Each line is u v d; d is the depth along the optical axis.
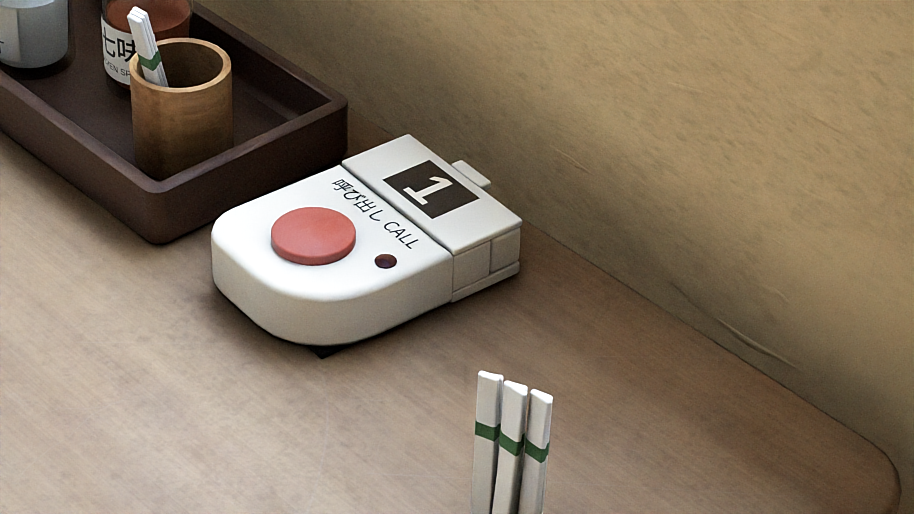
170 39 0.855
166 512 0.720
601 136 0.858
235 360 0.782
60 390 0.766
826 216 0.784
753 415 0.768
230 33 0.904
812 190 0.784
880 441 0.810
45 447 0.743
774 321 0.826
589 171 0.871
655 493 0.736
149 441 0.747
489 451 0.690
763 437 0.759
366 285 0.776
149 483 0.731
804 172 0.784
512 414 0.675
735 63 0.788
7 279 0.813
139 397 0.764
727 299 0.841
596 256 0.889
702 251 0.841
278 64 0.887
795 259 0.805
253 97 0.903
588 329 0.802
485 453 0.691
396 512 0.724
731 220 0.822
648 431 0.760
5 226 0.839
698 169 0.824
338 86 0.975
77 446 0.744
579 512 0.727
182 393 0.767
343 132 0.873
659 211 0.850
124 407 0.760
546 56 0.863
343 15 0.951
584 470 0.743
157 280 0.816
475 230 0.803
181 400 0.764
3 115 0.878
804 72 0.764
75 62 0.919
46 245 0.830
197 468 0.737
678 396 0.775
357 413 0.762
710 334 0.857
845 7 0.739
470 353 0.789
